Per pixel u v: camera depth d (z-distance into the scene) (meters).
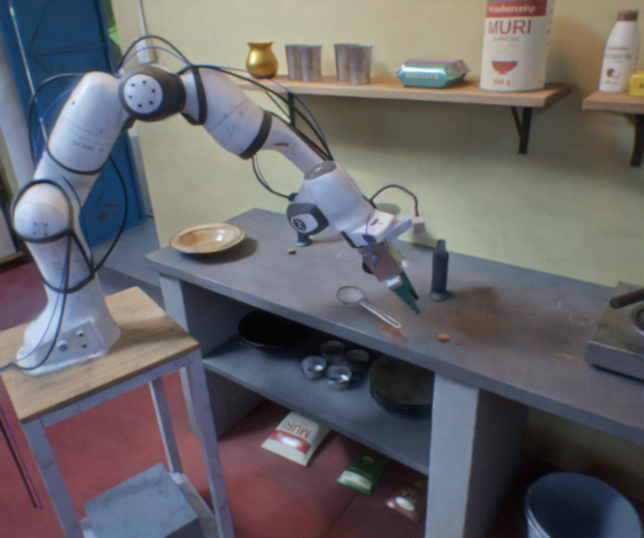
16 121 3.314
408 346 1.232
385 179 1.736
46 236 1.009
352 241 1.095
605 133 1.304
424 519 1.729
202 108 1.015
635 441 0.980
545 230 1.487
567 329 1.262
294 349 1.936
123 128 1.090
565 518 1.592
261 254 1.737
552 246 1.492
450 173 1.591
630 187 1.317
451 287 1.474
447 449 1.318
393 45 1.542
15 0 3.081
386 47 1.557
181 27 2.017
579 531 1.588
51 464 1.091
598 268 1.440
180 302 1.799
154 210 2.602
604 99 1.092
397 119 1.626
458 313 1.351
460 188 1.591
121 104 0.973
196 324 1.864
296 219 1.117
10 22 3.117
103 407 2.307
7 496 1.892
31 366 1.159
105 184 3.906
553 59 1.309
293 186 1.991
